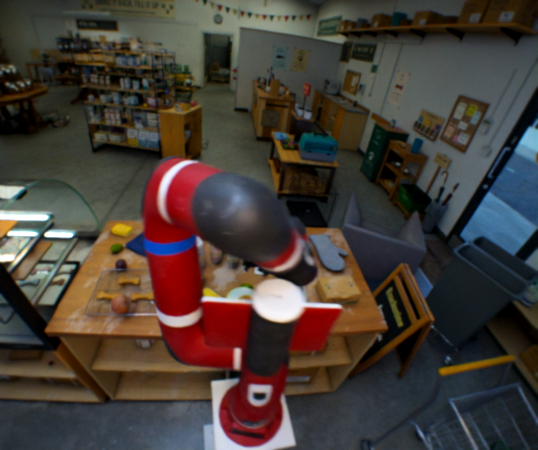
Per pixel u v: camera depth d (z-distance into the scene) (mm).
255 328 422
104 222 2811
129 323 973
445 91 3292
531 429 1581
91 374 1176
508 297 1457
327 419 1572
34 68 8655
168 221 394
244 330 494
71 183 3374
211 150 4819
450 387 1806
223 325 482
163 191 354
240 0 8324
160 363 1242
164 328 545
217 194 311
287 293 413
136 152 4407
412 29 3558
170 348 575
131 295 1029
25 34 7986
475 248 1777
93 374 1179
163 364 1240
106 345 1263
